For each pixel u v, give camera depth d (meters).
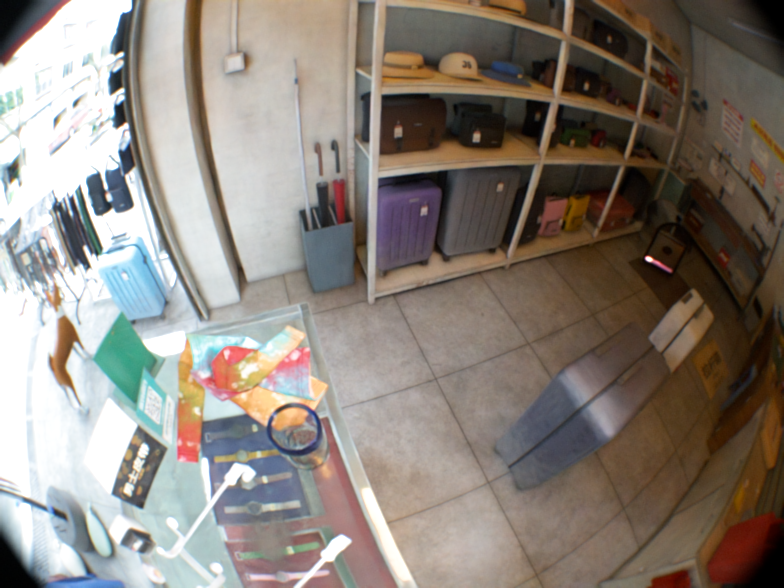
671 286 2.306
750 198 1.684
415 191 1.674
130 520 0.291
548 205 2.233
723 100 1.452
